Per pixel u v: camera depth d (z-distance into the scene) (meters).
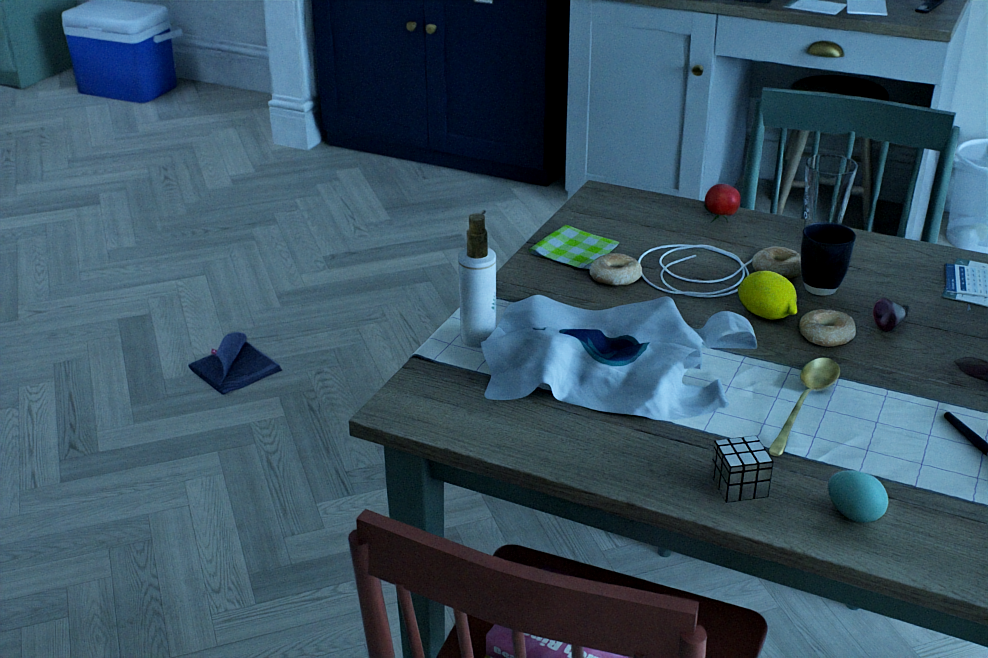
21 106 4.821
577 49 3.638
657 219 2.173
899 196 3.954
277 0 4.164
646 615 1.161
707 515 1.462
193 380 3.084
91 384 3.073
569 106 3.743
